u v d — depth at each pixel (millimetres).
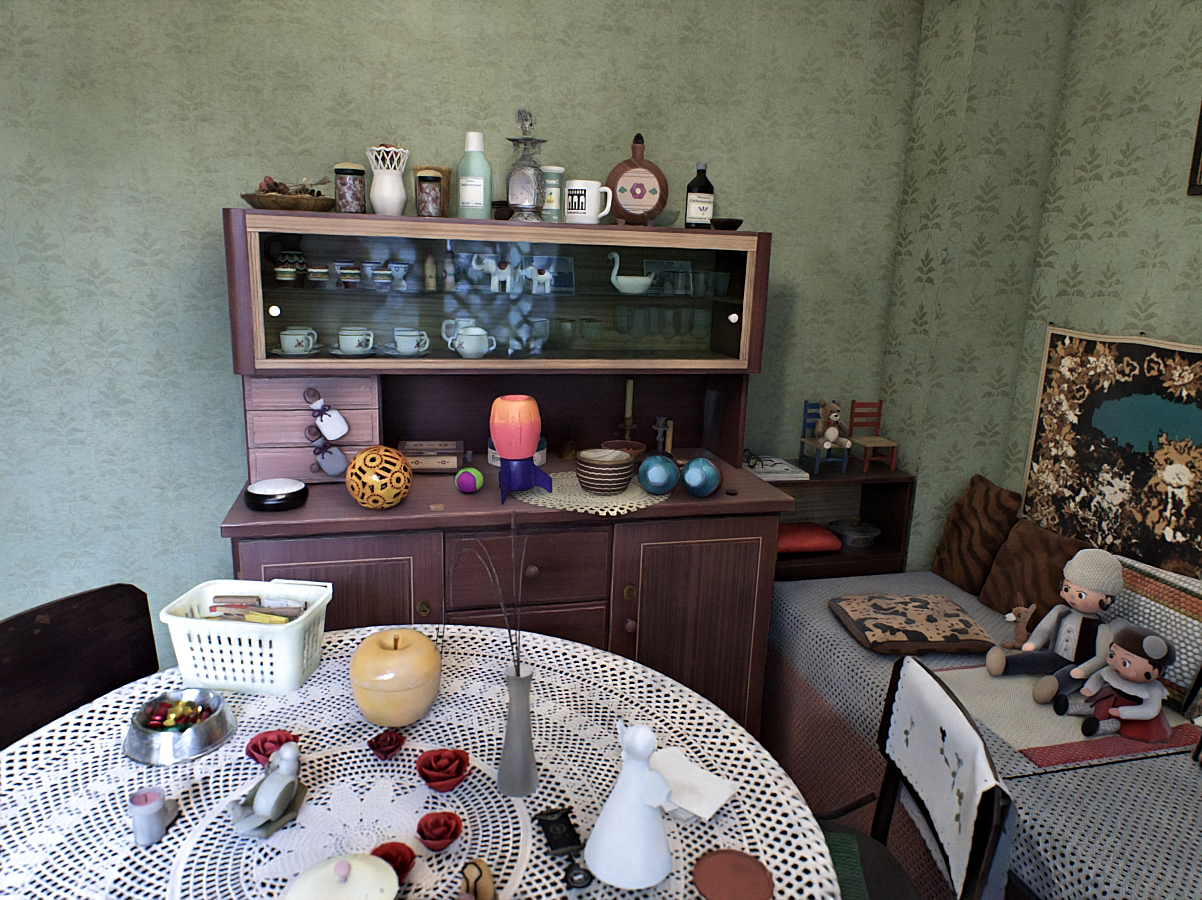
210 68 1919
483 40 2052
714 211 2304
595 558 1857
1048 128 2238
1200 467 1858
